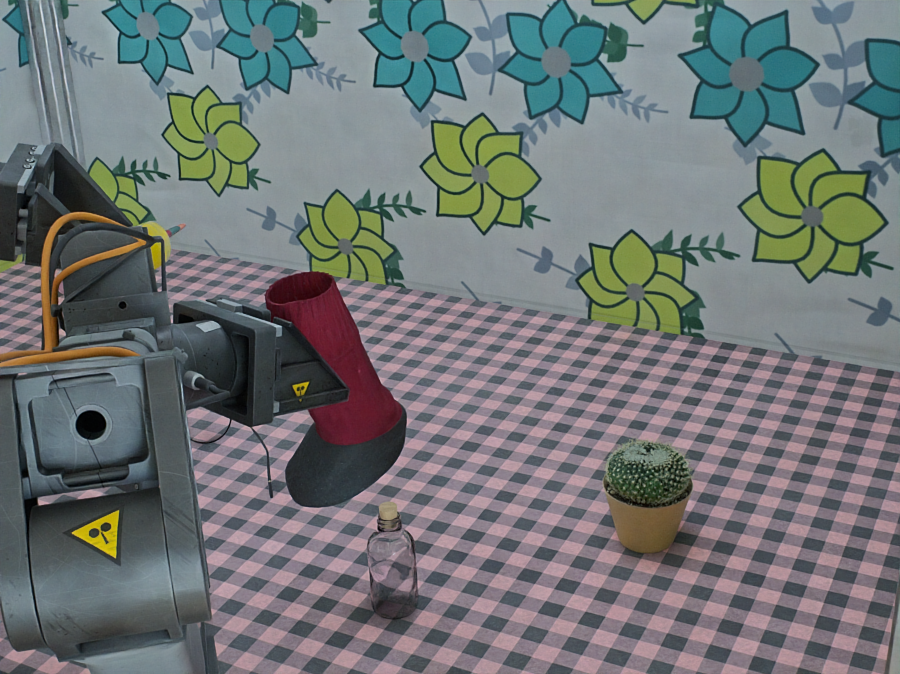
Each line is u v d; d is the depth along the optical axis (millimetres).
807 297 1459
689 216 1484
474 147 1574
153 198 1842
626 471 1128
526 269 1611
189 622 577
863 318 1439
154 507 568
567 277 1589
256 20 1640
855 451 1298
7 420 566
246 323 921
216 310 953
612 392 1429
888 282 1409
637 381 1450
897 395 1397
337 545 1189
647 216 1508
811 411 1374
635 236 1525
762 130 1404
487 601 1106
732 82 1397
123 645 598
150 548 557
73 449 604
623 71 1448
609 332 1564
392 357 1527
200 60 1705
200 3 1668
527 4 1467
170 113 1765
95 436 613
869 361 1456
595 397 1421
